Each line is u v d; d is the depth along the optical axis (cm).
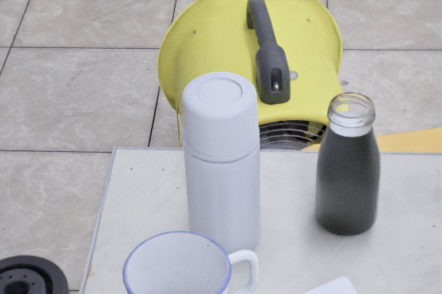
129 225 99.1
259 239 95.8
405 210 98.6
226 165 87.1
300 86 174.0
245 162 87.7
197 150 87.1
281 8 194.1
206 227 92.4
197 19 196.8
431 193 100.2
